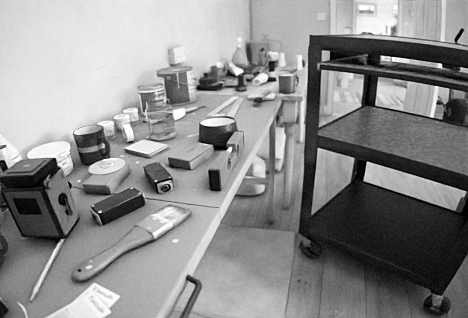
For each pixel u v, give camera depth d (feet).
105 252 1.364
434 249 3.499
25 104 2.368
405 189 6.009
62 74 2.756
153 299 1.159
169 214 1.650
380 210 4.446
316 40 2.979
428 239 3.698
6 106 2.168
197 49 5.987
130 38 3.783
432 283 2.995
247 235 4.916
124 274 1.293
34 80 2.425
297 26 9.746
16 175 1.295
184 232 1.575
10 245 1.451
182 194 1.934
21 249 1.426
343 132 3.600
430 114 7.391
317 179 6.658
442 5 5.926
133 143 2.820
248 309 3.591
